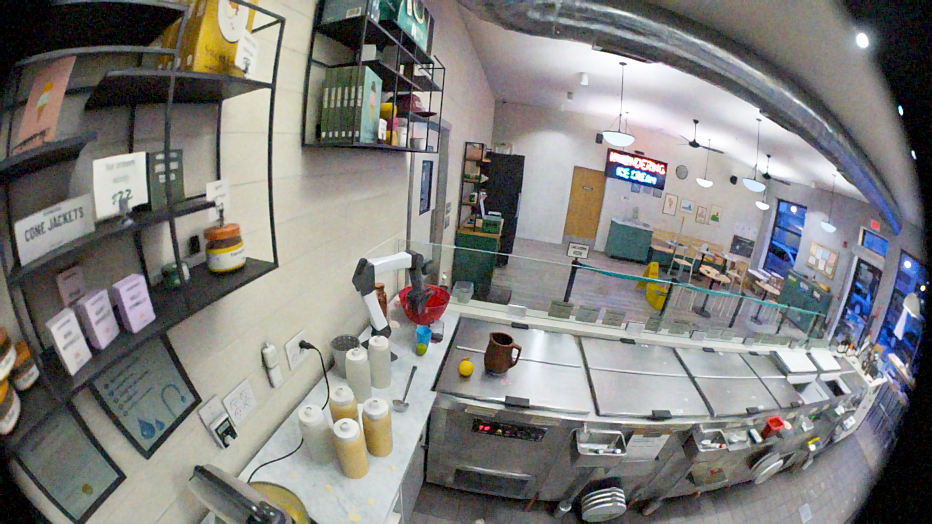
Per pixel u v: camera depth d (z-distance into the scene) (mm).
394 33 906
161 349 422
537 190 6962
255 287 741
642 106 4092
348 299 1328
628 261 6521
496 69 3977
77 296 199
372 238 1481
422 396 1110
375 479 738
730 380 1138
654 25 1205
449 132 2634
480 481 1333
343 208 1157
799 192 3597
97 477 169
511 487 1399
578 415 1079
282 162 757
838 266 2273
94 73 145
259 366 778
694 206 5968
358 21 664
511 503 1405
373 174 1357
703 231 6114
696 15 1077
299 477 688
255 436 743
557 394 1169
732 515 866
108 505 164
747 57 988
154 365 399
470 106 3473
